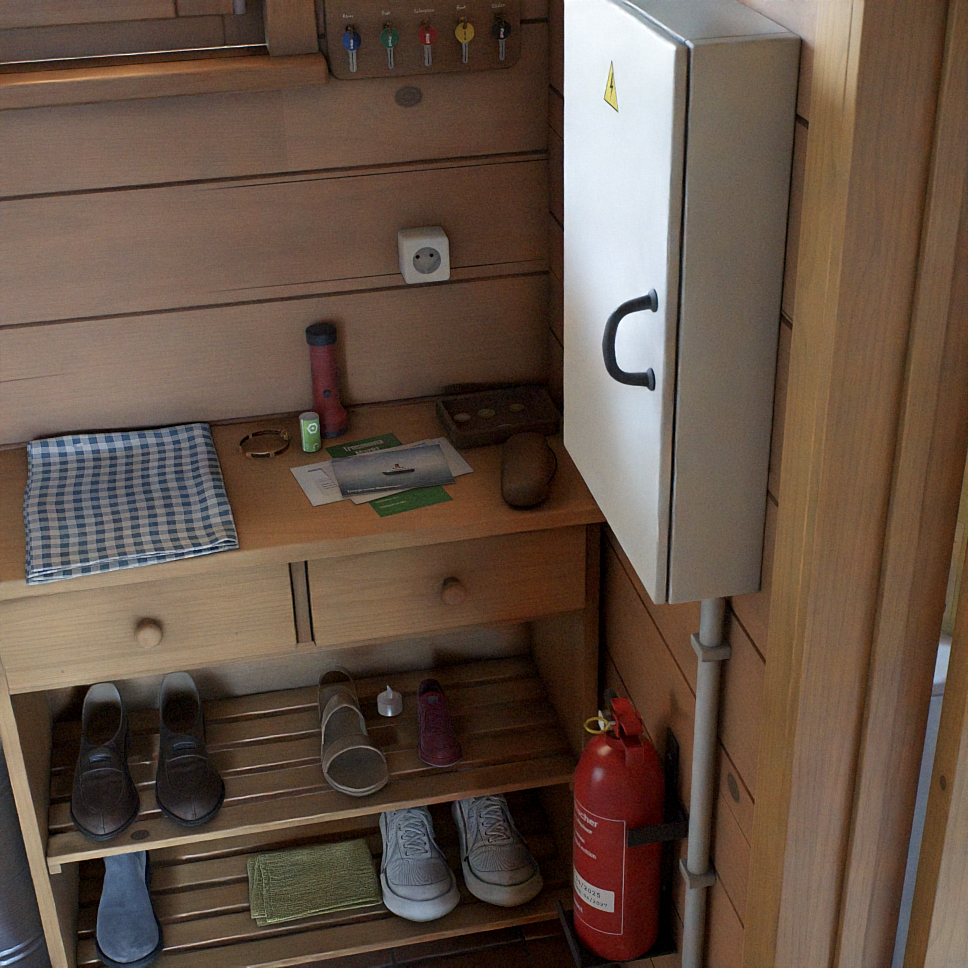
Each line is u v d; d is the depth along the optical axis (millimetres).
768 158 1243
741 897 1627
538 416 2136
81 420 2105
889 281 1171
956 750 1365
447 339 2164
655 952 1907
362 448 2076
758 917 1536
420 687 2286
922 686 1376
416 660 2403
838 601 1309
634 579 1897
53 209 1961
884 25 1073
